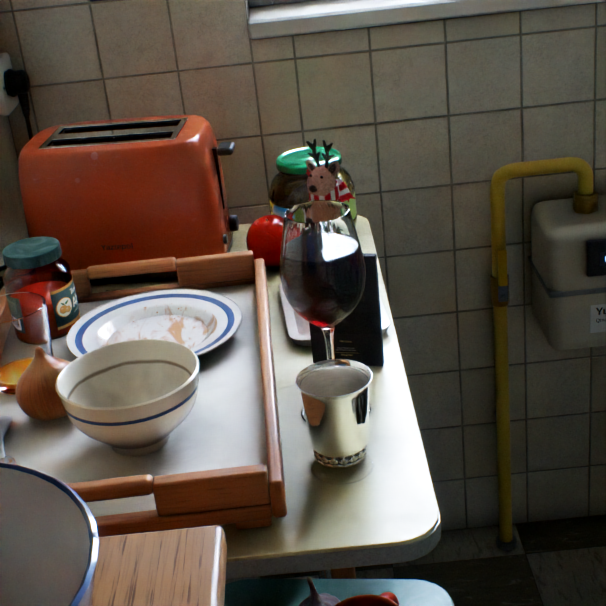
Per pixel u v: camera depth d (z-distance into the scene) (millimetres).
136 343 1073
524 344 1943
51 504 659
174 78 1715
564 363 1961
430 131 1766
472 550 2053
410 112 1751
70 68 1703
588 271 1688
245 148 1768
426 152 1781
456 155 1785
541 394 1987
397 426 1082
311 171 1410
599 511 2105
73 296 1273
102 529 920
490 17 1690
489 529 2105
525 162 1698
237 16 1677
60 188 1416
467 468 2052
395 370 1186
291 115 1747
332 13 1665
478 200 1820
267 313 1215
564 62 1724
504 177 1702
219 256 1347
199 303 1284
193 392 1002
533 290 1845
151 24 1678
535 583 1952
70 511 641
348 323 1179
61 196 1420
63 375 1025
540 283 1781
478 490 2074
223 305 1267
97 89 1718
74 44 1687
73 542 640
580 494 2086
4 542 686
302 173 1460
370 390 1151
